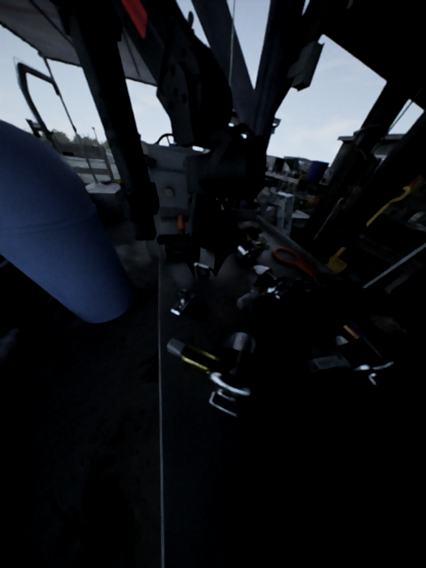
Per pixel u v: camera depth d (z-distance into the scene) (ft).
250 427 0.460
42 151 1.536
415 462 0.392
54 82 4.462
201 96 0.407
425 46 3.614
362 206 0.903
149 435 2.053
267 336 0.721
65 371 2.486
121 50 3.934
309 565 0.261
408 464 0.396
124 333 3.155
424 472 0.351
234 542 0.305
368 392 0.573
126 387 2.447
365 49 3.889
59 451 1.817
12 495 1.528
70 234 1.933
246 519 0.330
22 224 1.556
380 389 0.586
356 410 0.523
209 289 0.920
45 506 1.511
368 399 0.554
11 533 1.370
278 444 0.436
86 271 2.339
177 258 1.129
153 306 3.790
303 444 0.441
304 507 0.351
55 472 1.690
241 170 0.455
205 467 0.385
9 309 2.901
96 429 2.020
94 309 2.881
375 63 4.163
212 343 0.663
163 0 0.359
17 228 1.540
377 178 0.777
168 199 4.153
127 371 2.628
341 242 1.156
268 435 0.449
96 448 1.886
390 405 0.545
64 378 2.409
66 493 1.593
